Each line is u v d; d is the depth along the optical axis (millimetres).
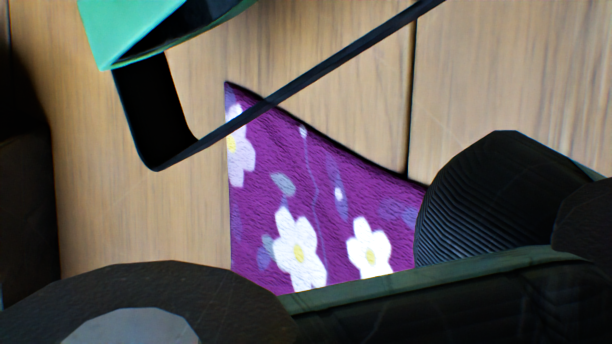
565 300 69
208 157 440
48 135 517
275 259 425
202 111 436
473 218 123
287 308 71
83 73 489
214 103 430
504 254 77
